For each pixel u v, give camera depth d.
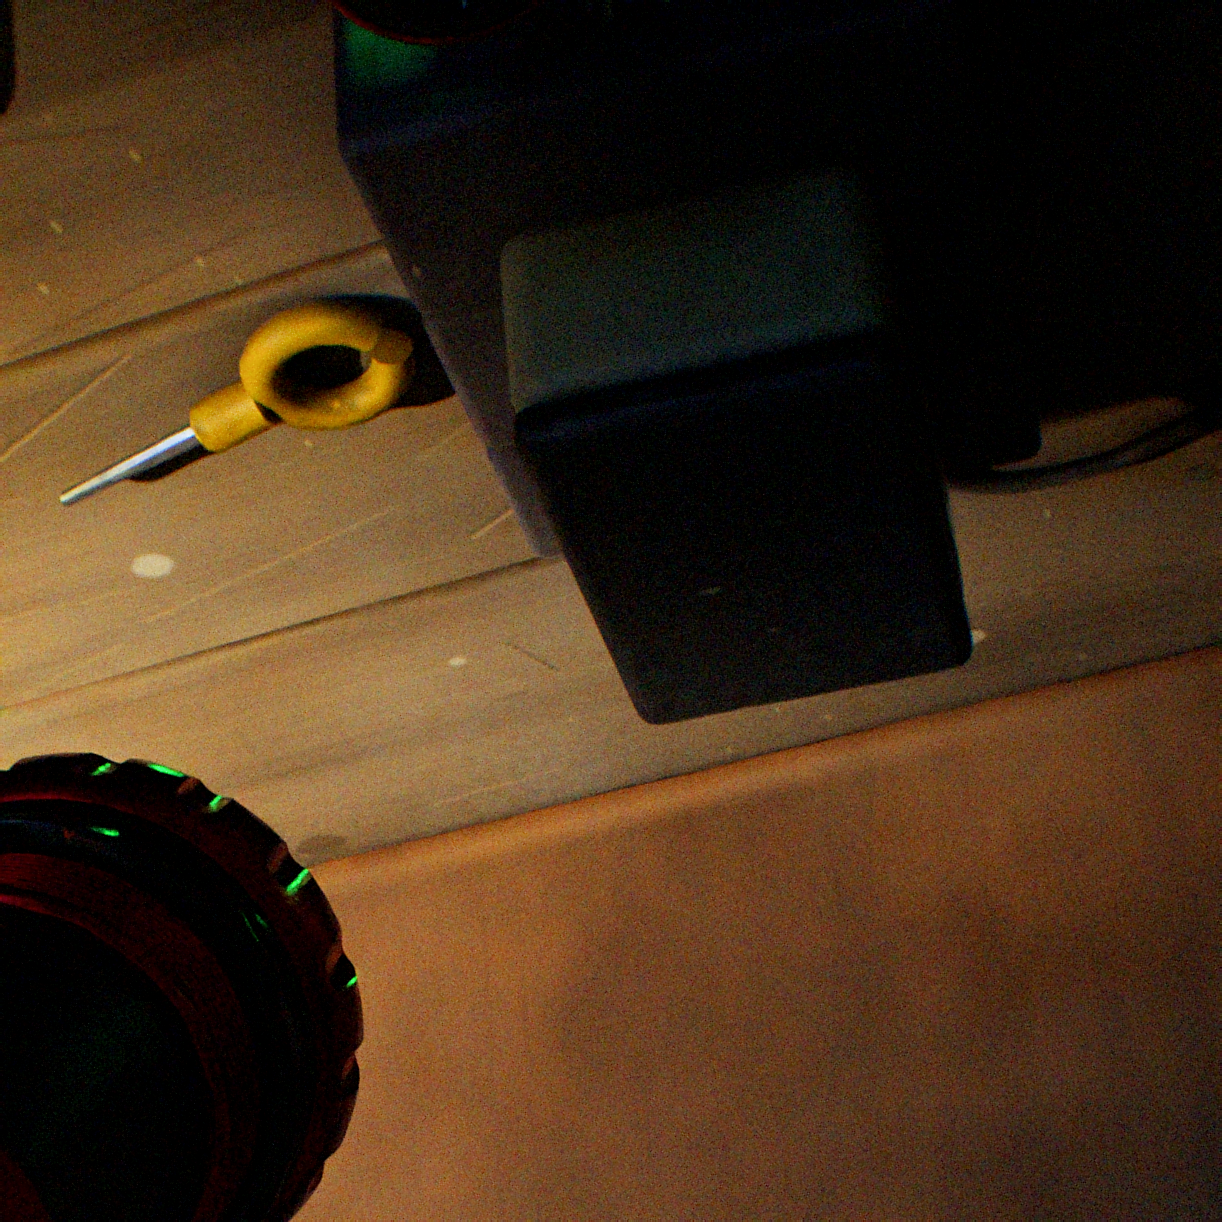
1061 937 0.803
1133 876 0.801
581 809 0.888
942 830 0.832
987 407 0.601
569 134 0.520
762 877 0.850
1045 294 0.674
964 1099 0.796
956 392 0.596
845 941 0.830
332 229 0.646
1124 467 0.730
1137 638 0.819
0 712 0.837
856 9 0.498
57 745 0.853
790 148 0.525
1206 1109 0.765
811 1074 0.818
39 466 0.724
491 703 0.840
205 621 0.793
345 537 0.759
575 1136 0.842
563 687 0.834
